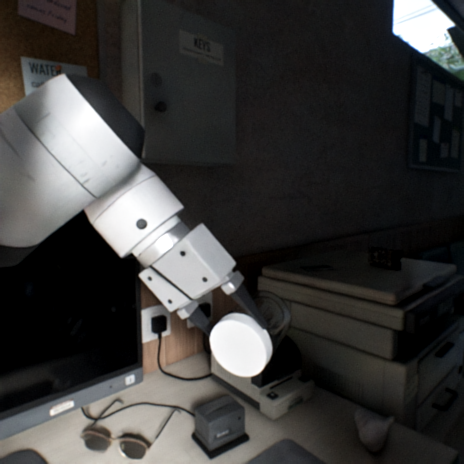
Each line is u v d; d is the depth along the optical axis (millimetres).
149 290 875
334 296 851
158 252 367
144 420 701
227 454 610
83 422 696
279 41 1145
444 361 914
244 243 1103
